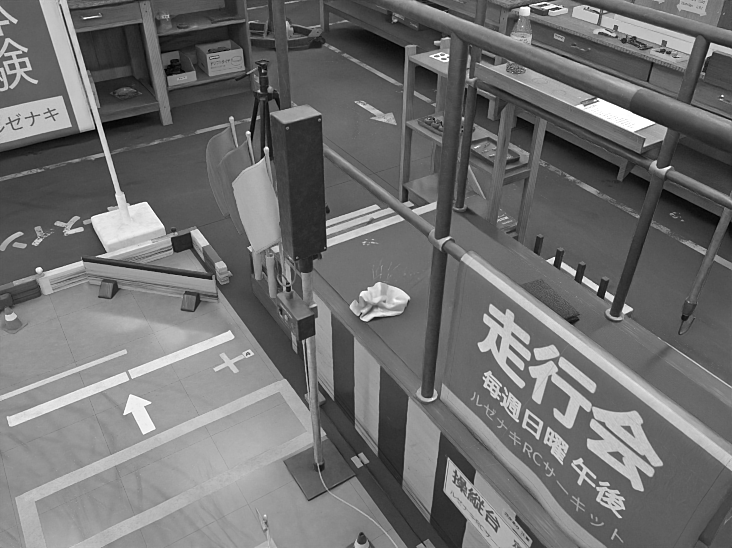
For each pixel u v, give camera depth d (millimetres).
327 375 2237
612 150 1750
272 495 1966
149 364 2408
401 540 1851
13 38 2421
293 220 1409
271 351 2468
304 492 1962
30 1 2386
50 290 2737
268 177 2070
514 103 2008
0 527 1878
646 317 2636
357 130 4062
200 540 1848
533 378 1237
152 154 3785
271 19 5331
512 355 1275
